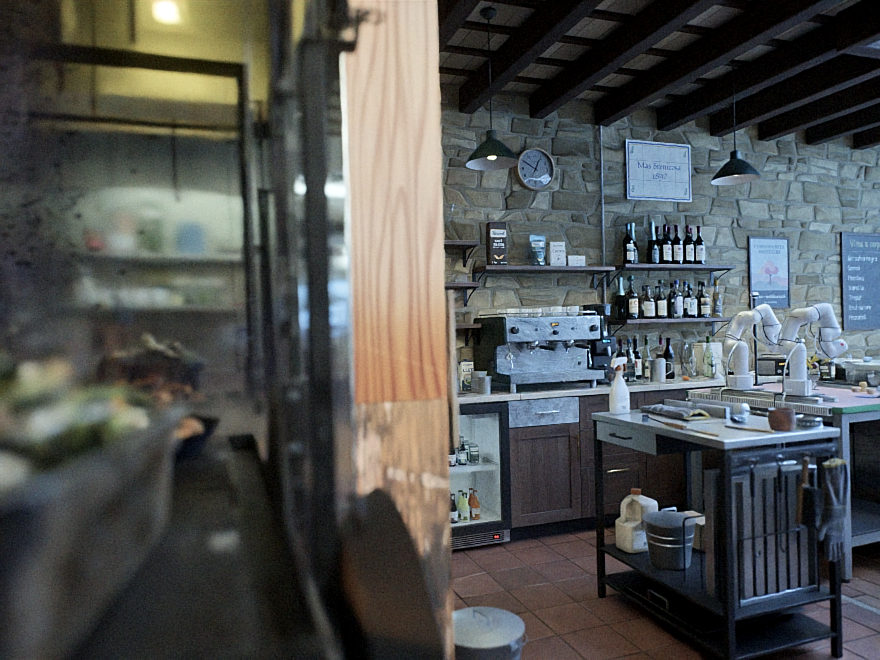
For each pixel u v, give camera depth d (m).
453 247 4.213
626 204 4.805
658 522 2.774
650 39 3.305
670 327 4.930
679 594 2.539
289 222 1.017
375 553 0.989
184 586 0.606
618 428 2.891
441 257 1.761
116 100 1.496
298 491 1.021
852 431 4.010
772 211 5.278
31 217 1.439
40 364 1.445
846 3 3.351
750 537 2.385
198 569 0.648
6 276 1.423
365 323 1.689
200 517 0.833
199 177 1.558
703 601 2.444
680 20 3.106
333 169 1.668
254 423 1.601
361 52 1.687
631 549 2.963
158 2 1.528
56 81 1.455
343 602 1.071
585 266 4.388
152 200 1.523
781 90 4.397
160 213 1.529
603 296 4.702
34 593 0.414
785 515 2.496
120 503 0.584
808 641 2.421
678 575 2.700
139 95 1.513
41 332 1.446
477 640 2.139
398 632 0.886
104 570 0.547
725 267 4.793
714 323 5.049
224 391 1.577
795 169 5.362
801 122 4.822
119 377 1.499
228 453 1.396
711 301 5.062
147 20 1.519
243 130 1.593
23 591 0.406
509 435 3.799
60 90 1.458
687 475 3.238
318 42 1.052
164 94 1.531
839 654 2.472
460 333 4.355
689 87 4.495
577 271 4.486
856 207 5.594
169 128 1.535
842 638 2.624
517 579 3.328
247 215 1.597
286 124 1.015
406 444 1.729
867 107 4.874
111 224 1.493
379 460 1.706
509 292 4.467
